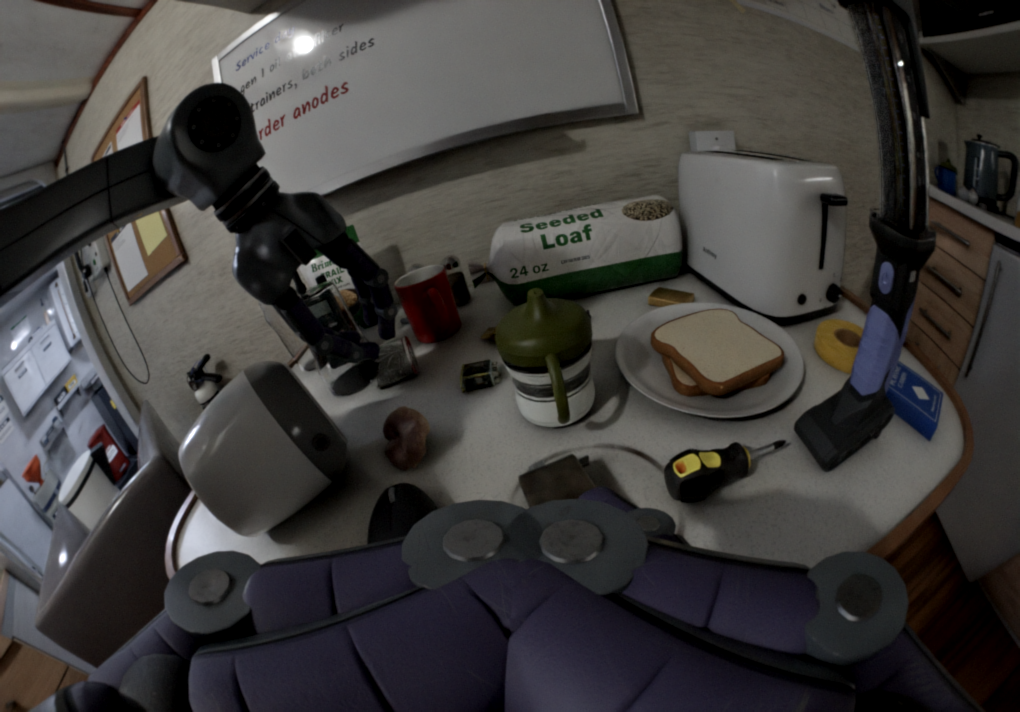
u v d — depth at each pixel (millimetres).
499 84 463
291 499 237
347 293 585
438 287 467
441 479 285
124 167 129
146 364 788
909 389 167
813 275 289
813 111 408
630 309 451
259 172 210
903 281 106
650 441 264
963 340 305
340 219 278
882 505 129
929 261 427
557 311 271
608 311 460
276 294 249
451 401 376
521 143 529
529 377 270
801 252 278
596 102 472
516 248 464
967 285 259
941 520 299
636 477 240
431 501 249
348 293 585
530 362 259
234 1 253
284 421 230
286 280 252
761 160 271
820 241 269
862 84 307
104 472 725
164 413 963
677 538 91
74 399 1289
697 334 314
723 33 367
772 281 311
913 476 123
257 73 413
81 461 599
